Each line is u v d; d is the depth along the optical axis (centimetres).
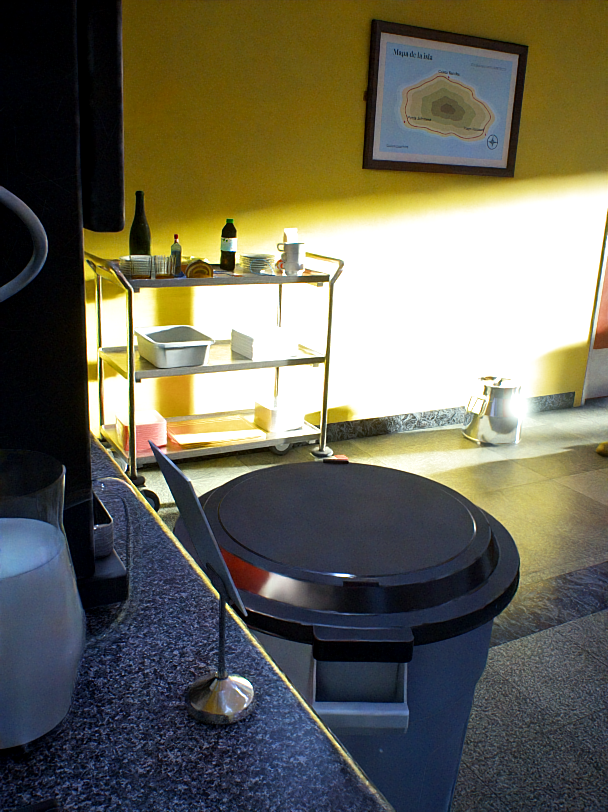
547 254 410.6
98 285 291.4
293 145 322.7
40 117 48.2
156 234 304.8
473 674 114.4
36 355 52.2
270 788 45.6
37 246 46.3
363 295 360.6
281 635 100.1
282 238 332.1
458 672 110.3
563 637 220.2
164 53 287.1
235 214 318.7
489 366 412.4
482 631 112.9
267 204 324.4
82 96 50.3
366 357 371.3
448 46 344.8
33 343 51.9
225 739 49.4
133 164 293.0
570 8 373.1
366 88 331.7
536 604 237.2
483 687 196.7
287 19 306.3
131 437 268.7
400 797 114.0
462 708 117.5
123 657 57.2
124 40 279.0
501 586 109.9
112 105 50.3
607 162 413.6
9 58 46.5
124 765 46.8
